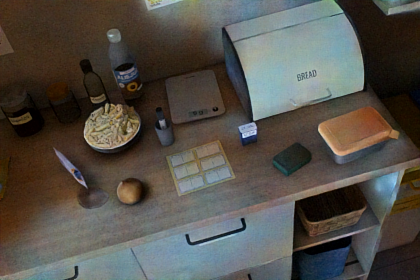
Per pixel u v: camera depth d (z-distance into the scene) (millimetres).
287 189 1195
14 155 1397
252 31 1366
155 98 1493
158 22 1405
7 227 1222
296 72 1320
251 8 1452
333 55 1328
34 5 1267
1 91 1372
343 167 1221
